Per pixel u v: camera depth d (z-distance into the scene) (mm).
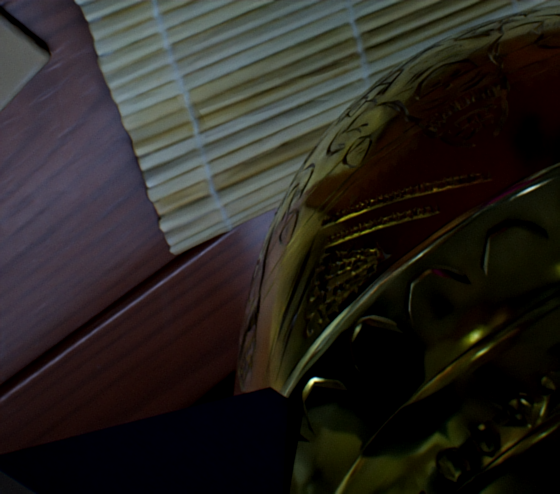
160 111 226
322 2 232
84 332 254
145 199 244
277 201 250
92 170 236
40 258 240
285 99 237
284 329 92
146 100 223
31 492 50
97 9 209
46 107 225
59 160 232
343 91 243
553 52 94
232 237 258
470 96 94
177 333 264
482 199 80
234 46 226
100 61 215
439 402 78
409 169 89
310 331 87
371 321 82
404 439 79
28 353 249
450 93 96
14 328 245
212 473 67
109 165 237
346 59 240
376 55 243
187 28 220
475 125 88
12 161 227
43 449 57
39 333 248
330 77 240
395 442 80
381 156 95
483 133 87
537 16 109
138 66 219
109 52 215
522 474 73
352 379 83
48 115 226
